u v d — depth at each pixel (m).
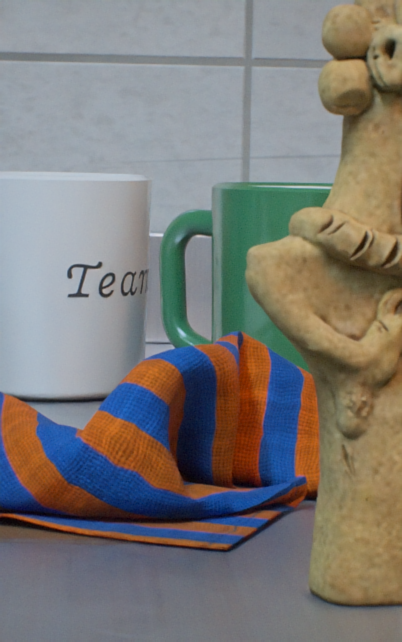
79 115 1.001
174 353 0.544
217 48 1.002
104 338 0.778
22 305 0.770
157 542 0.510
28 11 0.994
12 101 0.998
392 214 0.442
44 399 0.775
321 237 0.436
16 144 1.000
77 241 0.767
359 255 0.435
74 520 0.533
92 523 0.530
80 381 0.775
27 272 0.768
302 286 0.439
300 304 0.438
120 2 0.996
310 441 0.588
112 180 0.771
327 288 0.441
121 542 0.515
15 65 0.996
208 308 0.999
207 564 0.491
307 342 0.438
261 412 0.586
